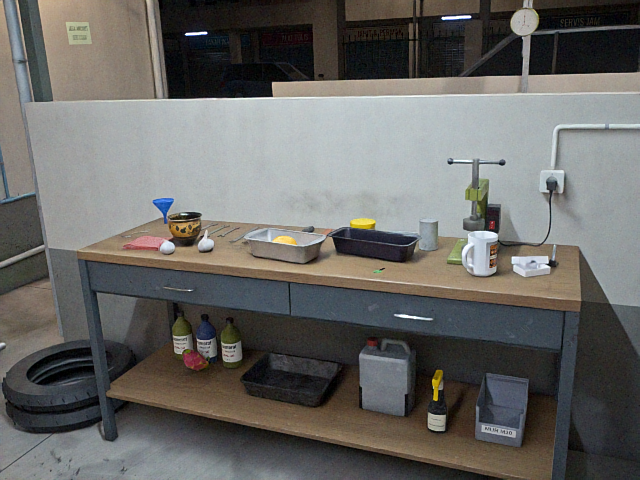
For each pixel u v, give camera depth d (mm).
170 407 2241
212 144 2465
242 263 1978
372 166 2238
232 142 2428
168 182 2597
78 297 2988
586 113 1926
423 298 1748
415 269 1862
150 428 2487
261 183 2431
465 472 2153
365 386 2135
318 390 2300
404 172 2200
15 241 4164
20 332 3467
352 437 2009
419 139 2146
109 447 2370
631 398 2121
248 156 2419
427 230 2023
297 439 2379
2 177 4029
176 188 2591
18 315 3718
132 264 2113
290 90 5051
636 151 1903
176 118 2494
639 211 1947
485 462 1860
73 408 2490
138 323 2887
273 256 1995
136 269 2120
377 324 1827
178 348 2569
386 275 1818
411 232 2193
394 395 2101
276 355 2463
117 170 2681
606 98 1893
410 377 2087
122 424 2523
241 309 2017
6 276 4117
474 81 4493
